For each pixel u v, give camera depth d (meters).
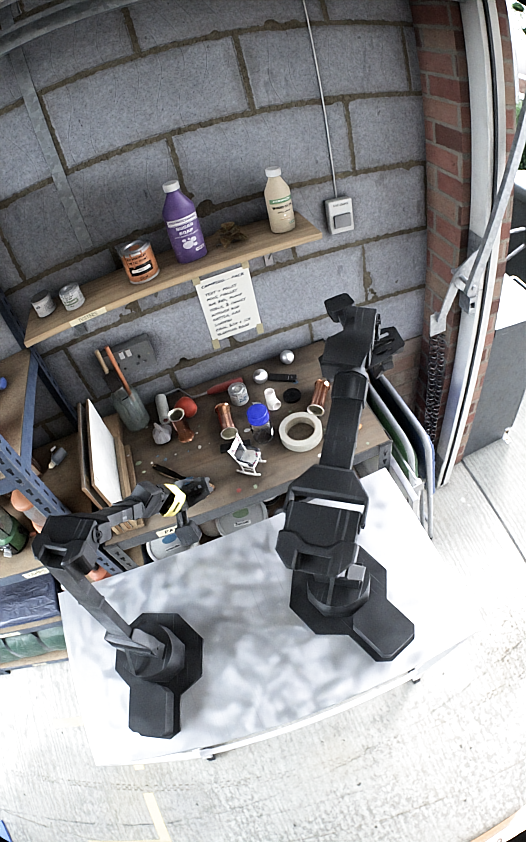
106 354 1.180
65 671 1.670
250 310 1.264
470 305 1.207
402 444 1.247
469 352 1.338
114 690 0.803
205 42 0.688
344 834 1.035
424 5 0.626
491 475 1.949
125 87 0.719
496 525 1.781
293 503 0.540
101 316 1.123
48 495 0.895
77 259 0.985
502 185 0.853
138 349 1.195
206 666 0.823
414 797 1.089
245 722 0.729
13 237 0.877
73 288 0.937
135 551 1.473
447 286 1.261
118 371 1.203
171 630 0.879
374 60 0.797
